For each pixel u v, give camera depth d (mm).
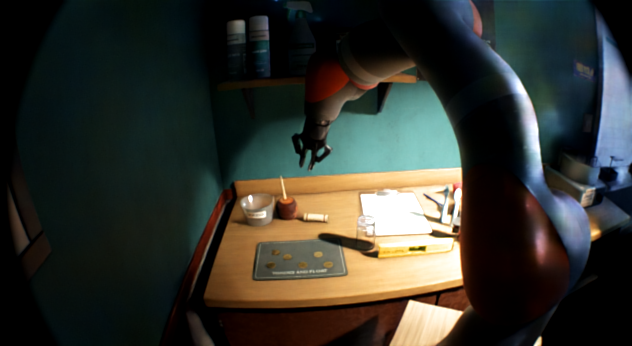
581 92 1145
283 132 1142
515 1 947
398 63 551
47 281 215
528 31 1009
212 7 912
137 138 526
